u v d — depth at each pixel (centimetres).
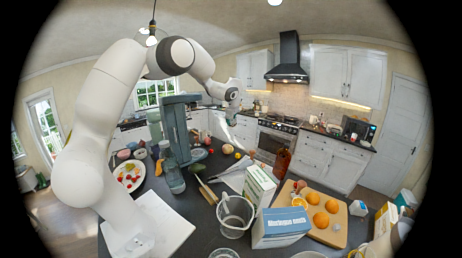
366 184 96.2
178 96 52.4
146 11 72.3
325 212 28.8
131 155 75.2
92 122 13.0
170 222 31.8
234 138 262.3
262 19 110.6
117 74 13.7
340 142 101.6
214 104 375.8
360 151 80.1
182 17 104.5
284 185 47.8
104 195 12.3
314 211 31.0
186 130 61.3
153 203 38.5
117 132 167.6
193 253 23.0
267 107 227.0
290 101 194.4
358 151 82.7
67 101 98.8
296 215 20.8
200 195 47.1
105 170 13.6
